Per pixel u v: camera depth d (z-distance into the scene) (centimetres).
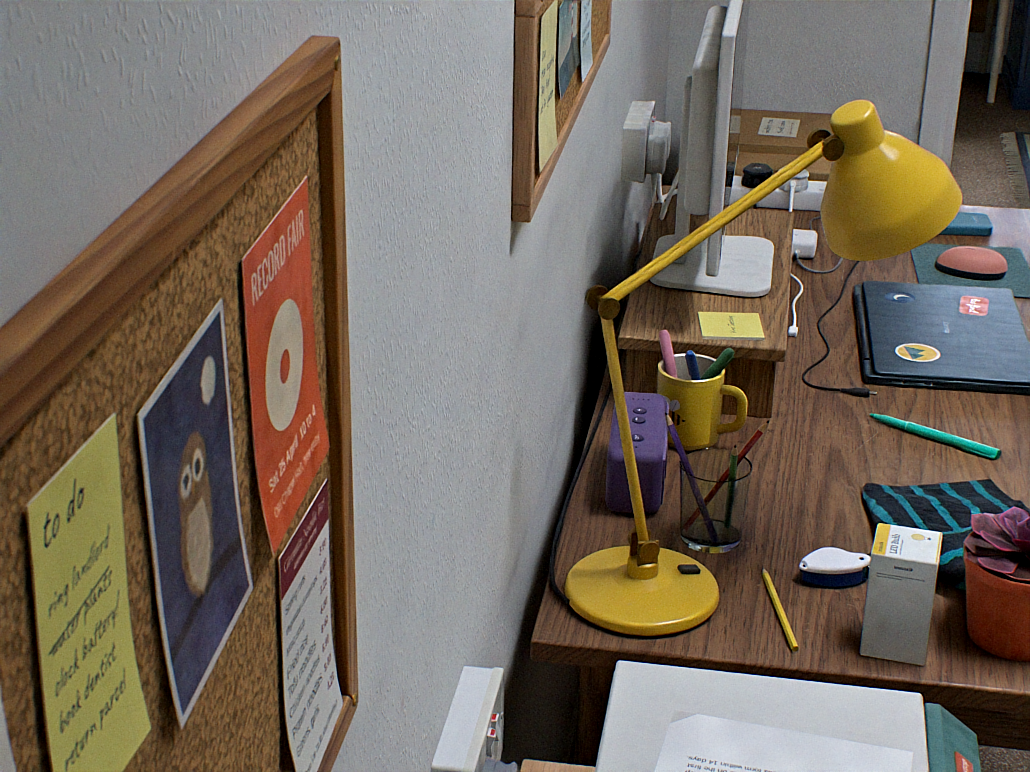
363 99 100.0
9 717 56.3
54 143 58.2
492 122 144.7
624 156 263.3
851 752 154.0
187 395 70.1
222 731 79.7
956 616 180.5
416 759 134.4
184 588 71.7
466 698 149.2
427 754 139.1
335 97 87.4
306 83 81.9
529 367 180.2
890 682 170.7
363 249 103.0
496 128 147.0
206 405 72.6
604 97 231.7
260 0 79.3
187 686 72.3
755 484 205.0
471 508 150.6
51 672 58.7
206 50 72.5
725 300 228.7
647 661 174.2
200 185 68.2
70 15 58.7
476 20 133.5
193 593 72.8
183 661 71.8
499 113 147.9
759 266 236.1
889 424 218.6
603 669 181.3
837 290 258.7
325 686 96.5
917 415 221.9
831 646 175.2
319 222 89.1
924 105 340.8
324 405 93.2
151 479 66.7
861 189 167.2
